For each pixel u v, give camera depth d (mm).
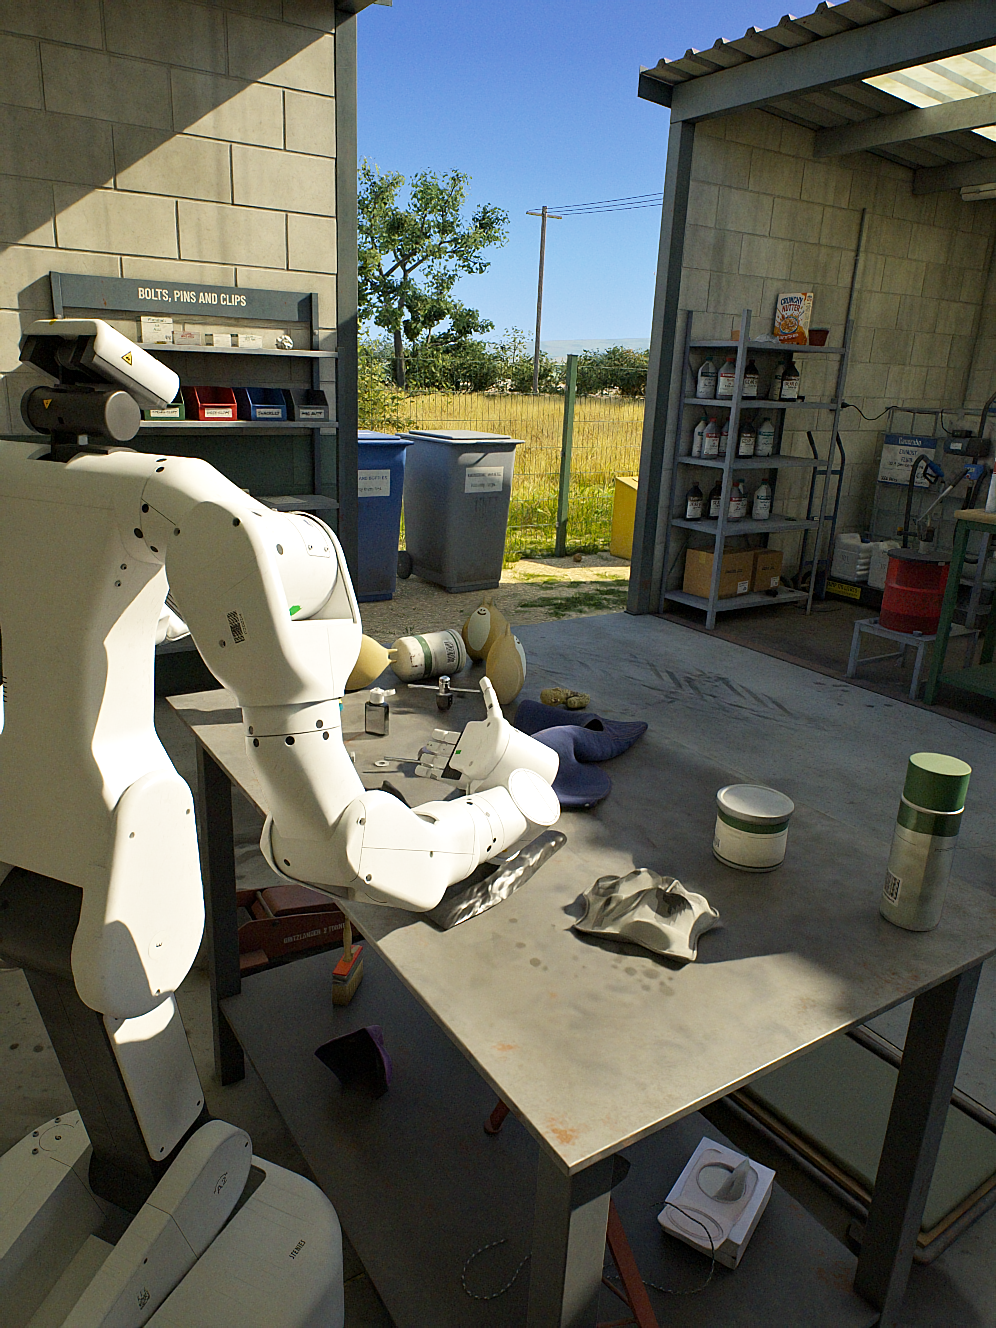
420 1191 1465
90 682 905
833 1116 1802
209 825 1761
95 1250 1190
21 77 3282
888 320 6361
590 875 1184
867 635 5634
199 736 1565
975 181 5788
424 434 6135
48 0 3262
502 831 1028
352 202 4016
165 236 3666
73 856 935
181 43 3512
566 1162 754
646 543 5747
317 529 872
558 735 1432
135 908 937
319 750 819
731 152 5262
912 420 6121
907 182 6090
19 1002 2170
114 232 3568
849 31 4150
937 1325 1513
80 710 905
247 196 3785
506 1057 866
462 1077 1703
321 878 860
